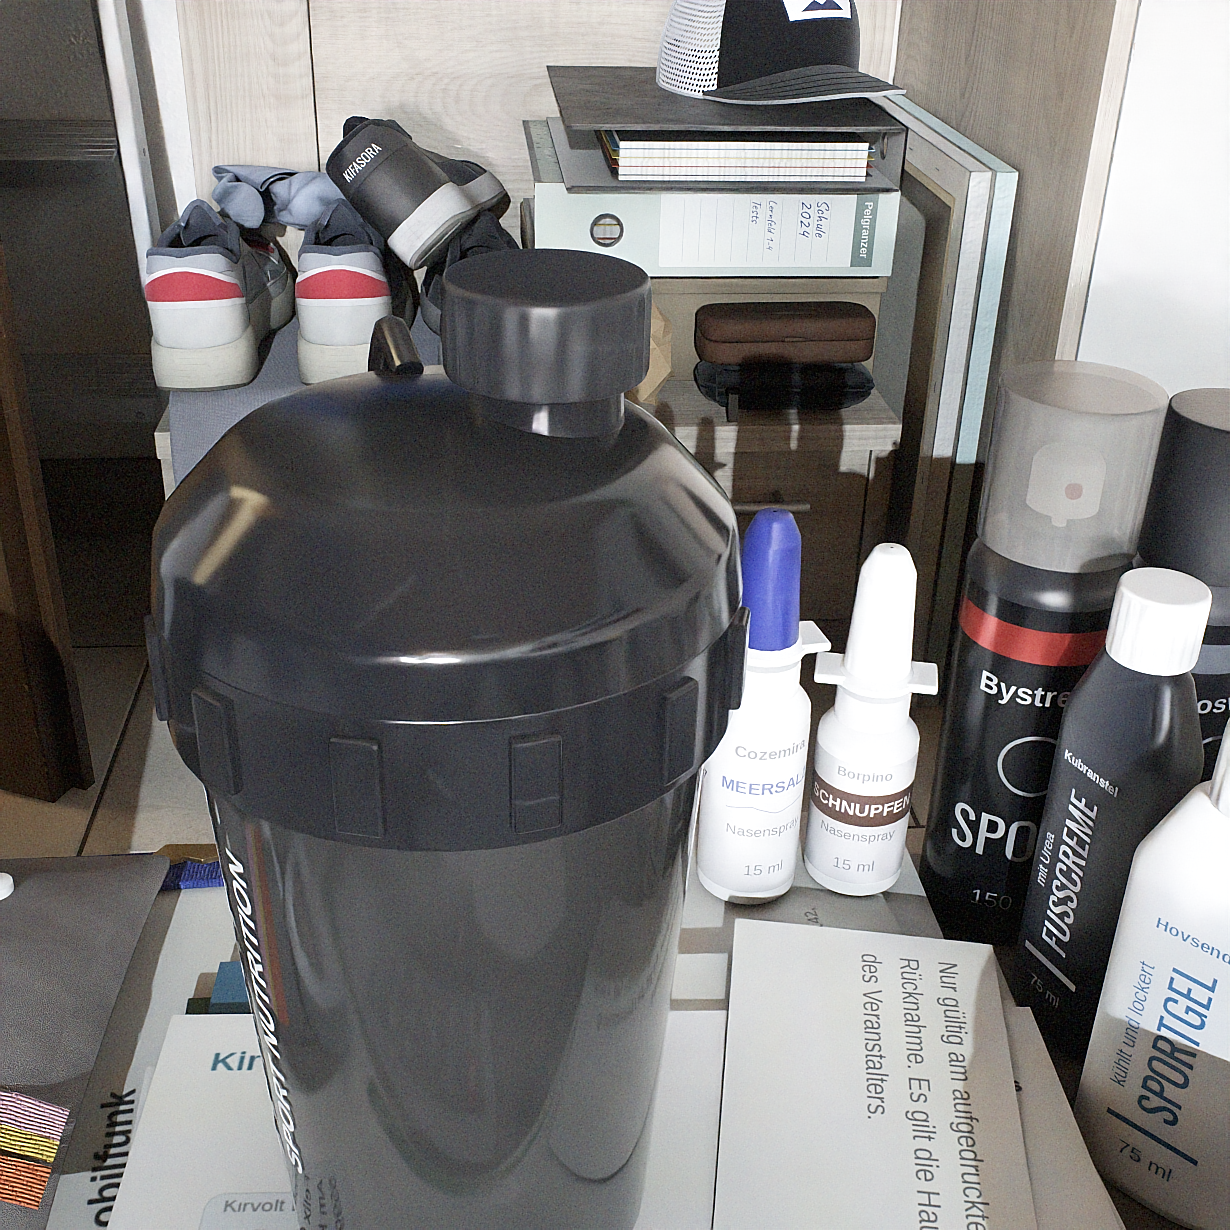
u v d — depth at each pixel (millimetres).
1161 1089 345
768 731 404
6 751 1229
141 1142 341
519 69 1496
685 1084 361
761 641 397
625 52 1498
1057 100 1123
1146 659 350
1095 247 1104
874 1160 340
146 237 1433
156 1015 390
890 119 1273
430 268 1489
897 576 396
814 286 1407
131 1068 373
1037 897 403
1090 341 1135
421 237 1243
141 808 1249
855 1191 332
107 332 1608
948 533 1334
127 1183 331
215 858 440
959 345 1249
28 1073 335
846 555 1428
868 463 1392
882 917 432
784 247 1310
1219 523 391
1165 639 347
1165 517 400
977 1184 334
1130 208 1089
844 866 433
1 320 1062
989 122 1270
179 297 1249
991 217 1199
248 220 1395
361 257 1264
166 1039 369
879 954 401
